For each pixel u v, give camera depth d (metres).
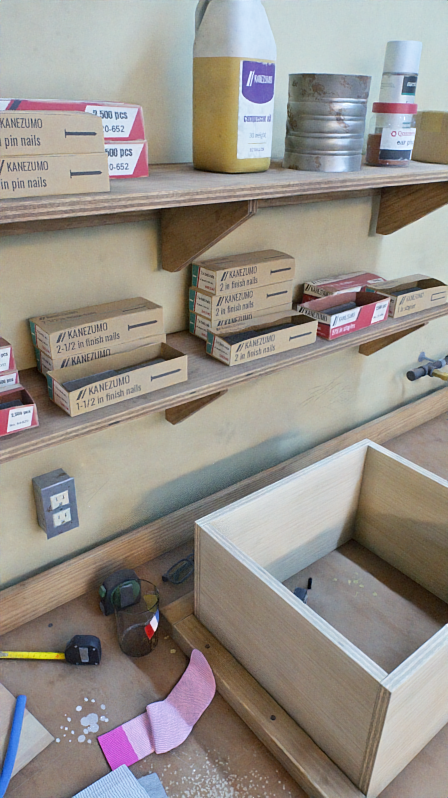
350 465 1.190
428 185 1.215
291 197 1.140
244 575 0.890
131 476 1.176
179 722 0.905
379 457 1.188
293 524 1.136
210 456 1.306
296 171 0.906
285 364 1.008
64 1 0.778
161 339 0.977
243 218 0.817
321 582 1.194
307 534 1.184
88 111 0.707
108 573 1.169
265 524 1.074
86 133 0.618
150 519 1.259
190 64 0.925
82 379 0.852
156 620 1.009
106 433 1.095
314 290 1.239
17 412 0.753
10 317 0.893
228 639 0.988
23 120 0.573
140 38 0.860
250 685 0.937
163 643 1.049
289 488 1.080
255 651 0.927
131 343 0.942
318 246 1.273
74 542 1.146
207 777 0.844
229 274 1.018
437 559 1.142
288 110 0.920
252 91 0.803
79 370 0.864
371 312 1.155
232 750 0.880
